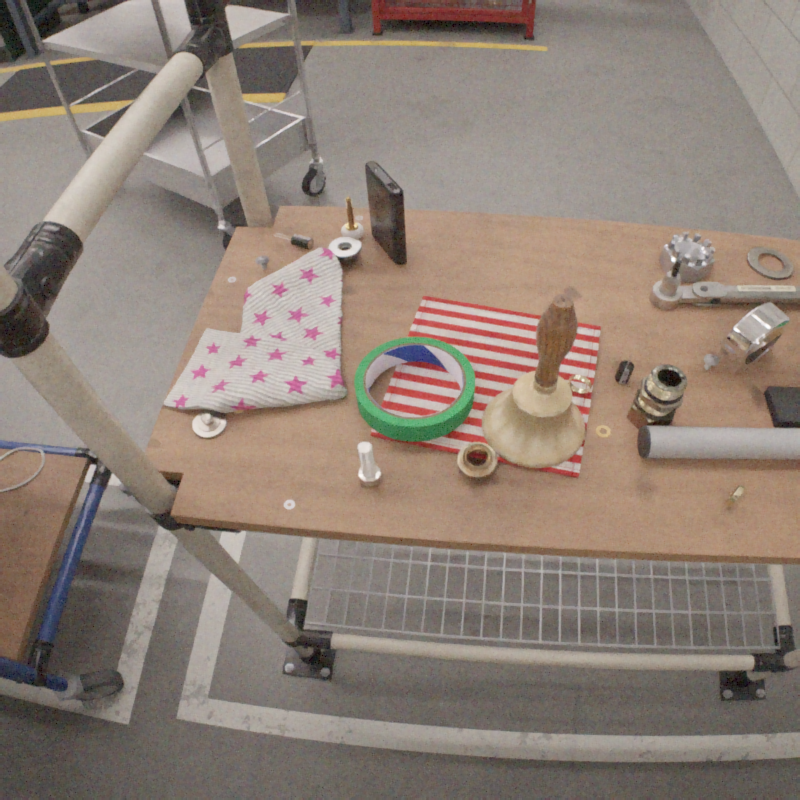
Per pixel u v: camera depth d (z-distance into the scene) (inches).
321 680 43.86
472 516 18.85
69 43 57.09
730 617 45.35
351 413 21.09
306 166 79.87
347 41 103.03
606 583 47.52
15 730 41.02
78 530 41.28
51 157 85.46
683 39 104.20
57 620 37.92
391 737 41.39
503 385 21.42
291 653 44.87
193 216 74.69
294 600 39.86
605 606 46.46
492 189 75.90
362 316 23.58
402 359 21.87
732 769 38.71
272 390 20.77
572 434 19.56
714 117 86.90
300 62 61.65
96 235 73.60
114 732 41.37
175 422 21.05
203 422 20.53
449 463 19.91
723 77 95.19
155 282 68.11
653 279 24.44
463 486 19.44
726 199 74.81
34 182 81.79
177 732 41.54
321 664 44.37
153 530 50.98
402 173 78.25
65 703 42.46
